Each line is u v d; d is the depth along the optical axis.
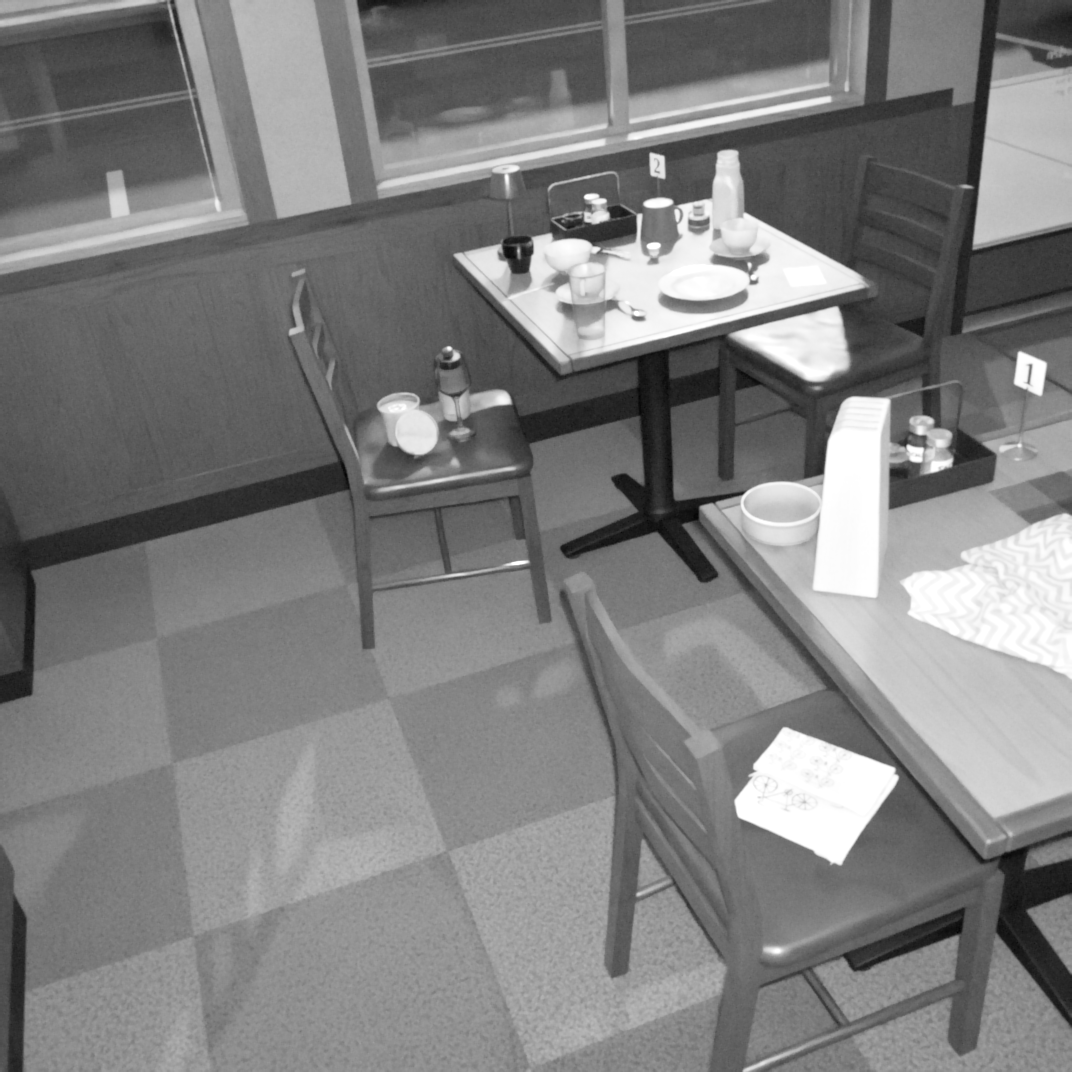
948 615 1.550
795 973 1.979
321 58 2.881
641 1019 1.933
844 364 2.871
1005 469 1.861
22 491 3.170
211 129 2.955
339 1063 1.917
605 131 3.313
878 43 3.366
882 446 1.518
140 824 2.418
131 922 2.203
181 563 3.249
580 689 2.646
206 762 2.558
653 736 1.410
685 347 3.667
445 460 2.653
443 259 3.251
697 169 3.374
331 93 2.926
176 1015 2.022
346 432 2.521
